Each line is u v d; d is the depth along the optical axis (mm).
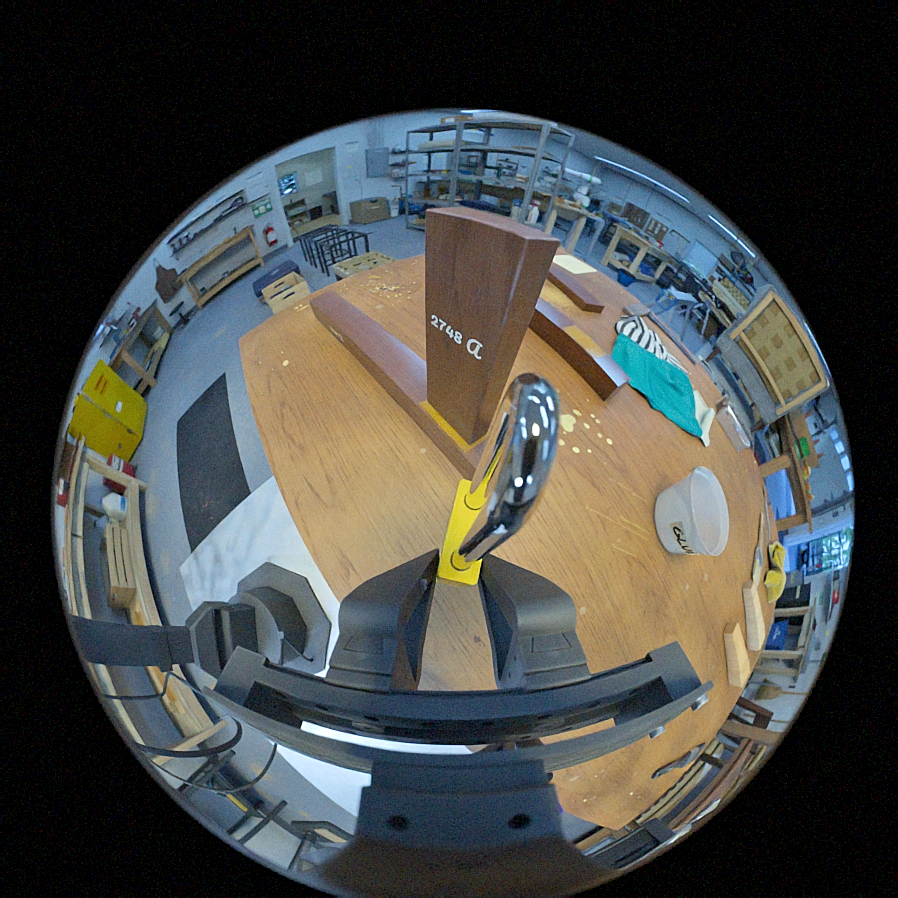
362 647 63
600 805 145
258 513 365
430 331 133
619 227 1170
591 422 276
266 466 1003
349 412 255
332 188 1691
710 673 206
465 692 55
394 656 61
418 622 104
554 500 248
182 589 807
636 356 295
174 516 889
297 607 330
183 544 865
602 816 132
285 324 291
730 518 272
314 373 266
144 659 67
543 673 55
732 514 275
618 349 311
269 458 237
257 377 263
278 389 259
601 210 2348
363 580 219
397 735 57
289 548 358
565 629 66
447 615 218
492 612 108
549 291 349
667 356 328
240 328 1245
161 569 801
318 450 243
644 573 238
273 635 253
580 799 155
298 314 297
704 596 236
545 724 51
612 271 1961
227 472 974
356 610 68
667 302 2048
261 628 252
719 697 190
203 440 1001
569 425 271
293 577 340
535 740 135
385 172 1049
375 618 67
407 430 254
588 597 229
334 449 244
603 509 251
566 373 291
